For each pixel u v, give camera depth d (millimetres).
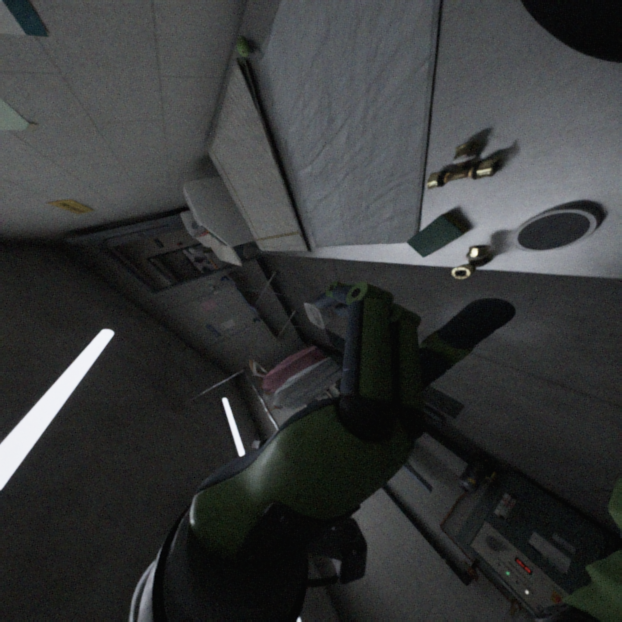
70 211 1206
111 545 818
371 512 2207
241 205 903
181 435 1681
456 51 207
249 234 1229
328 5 256
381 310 75
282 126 433
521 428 1501
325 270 2196
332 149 383
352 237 499
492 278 984
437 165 281
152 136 669
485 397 1578
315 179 465
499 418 1615
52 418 970
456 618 1570
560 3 151
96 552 768
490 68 199
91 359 1338
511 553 1498
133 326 2378
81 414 1102
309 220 579
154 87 474
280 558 72
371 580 1819
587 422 1092
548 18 157
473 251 278
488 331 74
